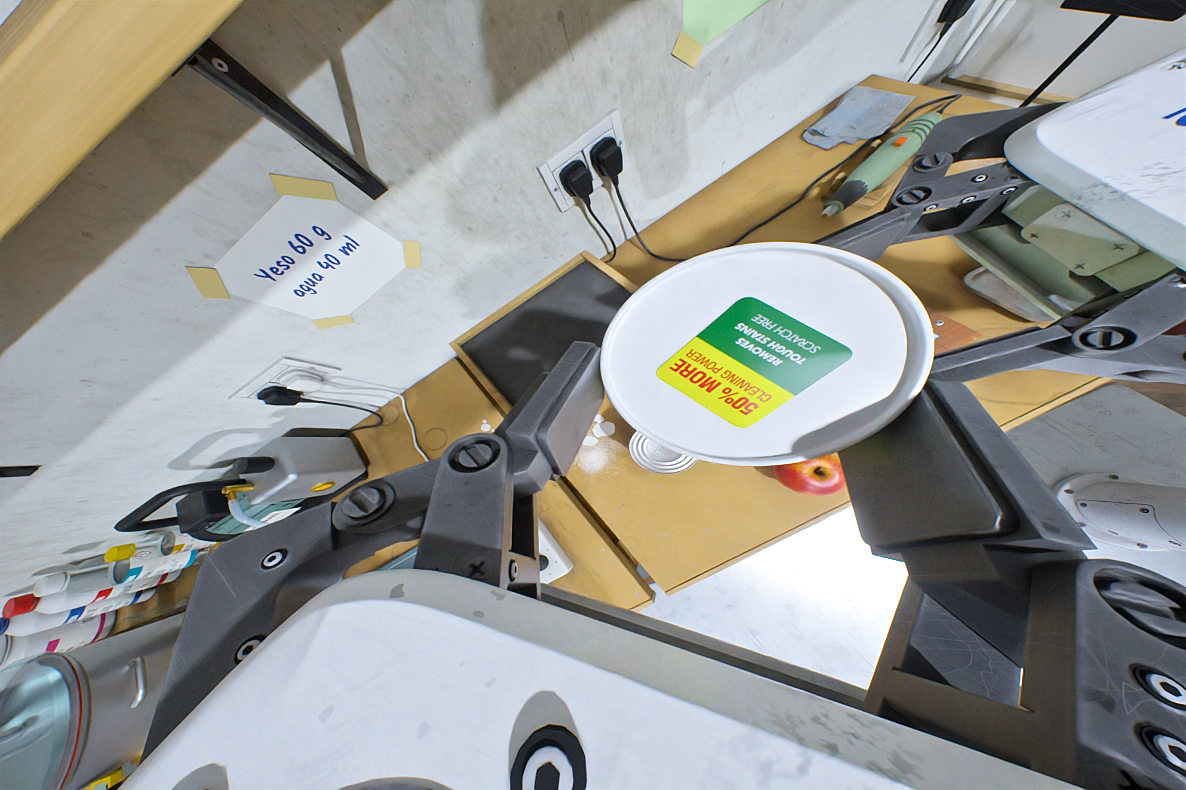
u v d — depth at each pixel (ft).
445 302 1.503
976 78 1.739
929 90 1.442
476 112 0.921
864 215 1.388
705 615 1.641
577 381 0.219
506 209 1.237
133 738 1.249
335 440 1.769
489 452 0.181
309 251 1.022
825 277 0.203
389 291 1.301
